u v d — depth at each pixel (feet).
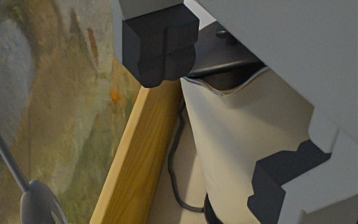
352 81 0.268
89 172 11.099
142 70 0.540
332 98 0.283
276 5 0.296
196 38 0.546
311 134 0.346
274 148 1.933
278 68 0.314
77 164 11.350
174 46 0.540
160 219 2.554
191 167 2.747
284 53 0.302
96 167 11.091
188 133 2.960
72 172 11.279
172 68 0.557
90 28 16.415
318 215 0.402
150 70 0.543
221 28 1.891
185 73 0.568
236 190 2.063
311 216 0.398
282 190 0.399
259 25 0.312
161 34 0.522
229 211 2.153
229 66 1.873
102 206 2.265
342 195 0.342
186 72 0.567
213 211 2.317
